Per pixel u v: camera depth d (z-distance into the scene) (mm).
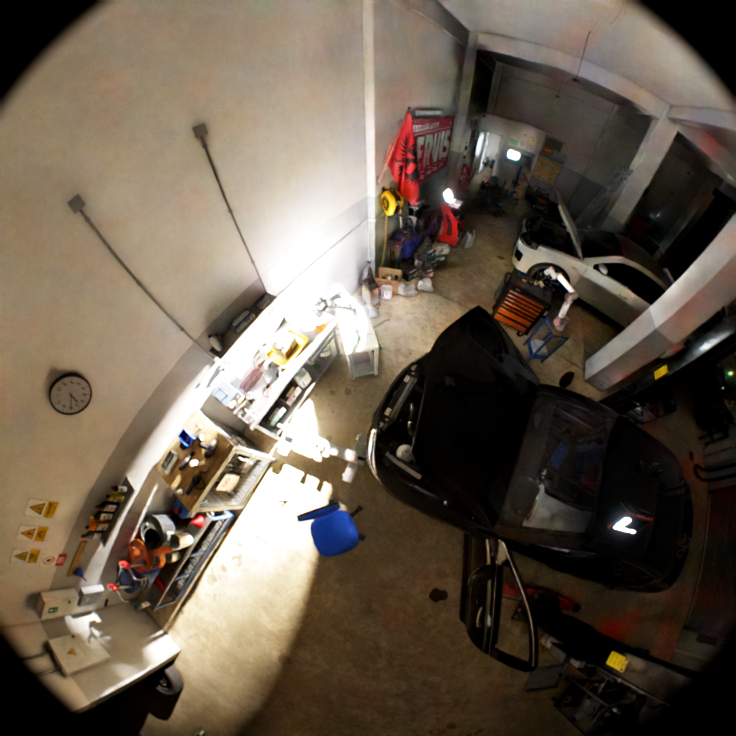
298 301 2927
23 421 567
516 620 1705
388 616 1912
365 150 2393
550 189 6875
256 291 2218
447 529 2411
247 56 739
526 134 5128
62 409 828
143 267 1124
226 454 1879
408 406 2399
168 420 1809
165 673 1002
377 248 3894
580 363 3448
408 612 1928
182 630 1559
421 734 895
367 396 3270
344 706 1214
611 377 2840
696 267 1167
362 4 801
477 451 1458
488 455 1507
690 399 2875
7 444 448
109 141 518
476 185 7178
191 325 1703
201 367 1985
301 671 1486
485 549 1618
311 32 848
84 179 524
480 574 1337
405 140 2357
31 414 623
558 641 1094
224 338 2058
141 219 955
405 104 2373
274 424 2880
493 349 1704
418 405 3020
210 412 2321
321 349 2878
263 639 1686
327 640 1744
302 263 2631
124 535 1484
